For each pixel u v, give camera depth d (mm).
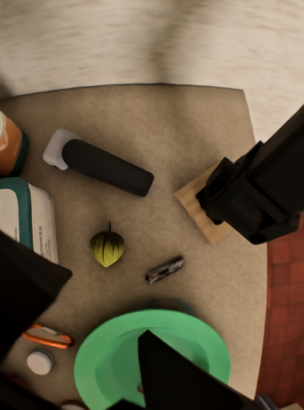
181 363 85
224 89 328
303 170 101
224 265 283
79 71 293
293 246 1166
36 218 234
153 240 289
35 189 246
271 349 1059
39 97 328
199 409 61
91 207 297
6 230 207
